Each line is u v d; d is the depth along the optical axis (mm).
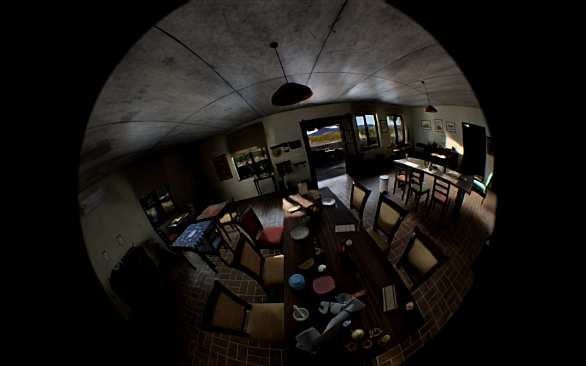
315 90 2195
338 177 4564
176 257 2080
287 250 1107
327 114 3714
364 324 296
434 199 1130
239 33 374
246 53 686
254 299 1194
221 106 1799
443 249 594
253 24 309
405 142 4008
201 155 4069
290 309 553
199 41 273
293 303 595
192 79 712
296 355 214
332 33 459
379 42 374
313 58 970
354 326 313
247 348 468
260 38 511
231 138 3916
